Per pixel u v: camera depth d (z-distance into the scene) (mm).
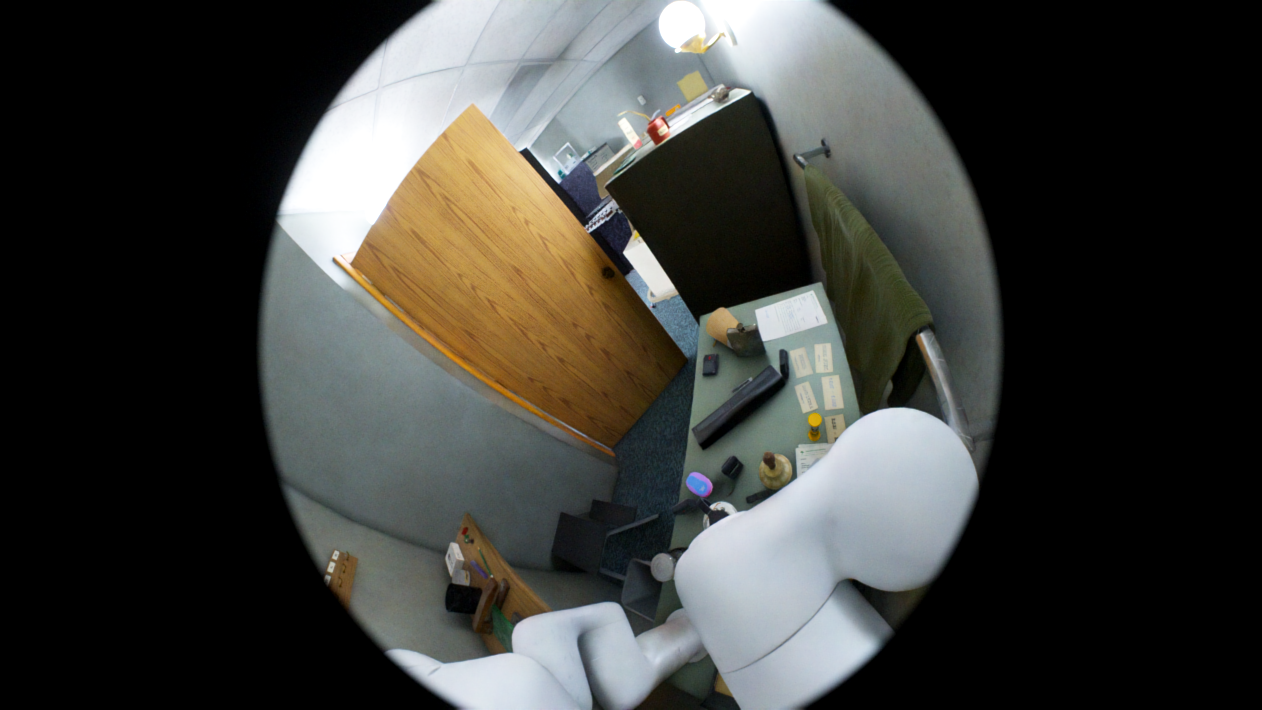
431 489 766
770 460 393
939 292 124
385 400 697
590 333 1399
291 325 408
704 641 67
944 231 97
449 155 750
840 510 64
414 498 699
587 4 922
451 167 775
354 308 630
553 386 1410
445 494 808
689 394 1685
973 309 81
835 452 80
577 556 977
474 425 993
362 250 690
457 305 1009
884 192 174
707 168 760
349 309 612
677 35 442
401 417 739
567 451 1384
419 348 859
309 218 500
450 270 940
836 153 261
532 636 198
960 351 103
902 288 121
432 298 938
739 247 977
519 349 1237
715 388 727
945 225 94
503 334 1169
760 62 367
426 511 721
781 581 62
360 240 807
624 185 896
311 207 504
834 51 122
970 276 79
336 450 498
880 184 176
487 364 1179
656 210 954
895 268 131
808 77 212
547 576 988
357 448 567
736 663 51
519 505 1069
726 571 75
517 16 690
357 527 460
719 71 1186
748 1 205
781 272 1000
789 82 288
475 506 897
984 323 71
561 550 1048
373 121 554
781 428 531
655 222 1000
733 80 875
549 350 1320
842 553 57
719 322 744
